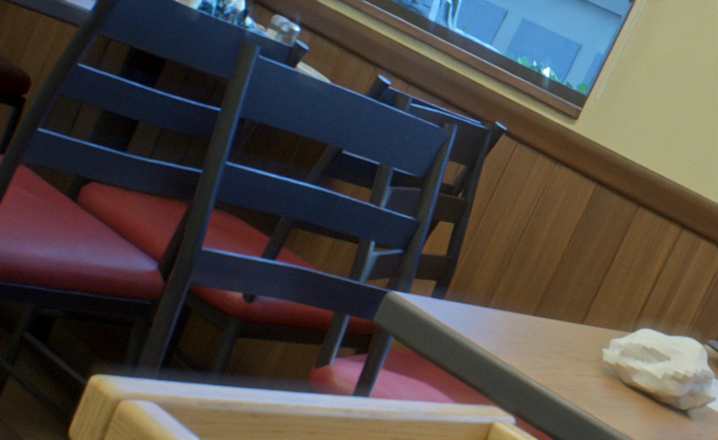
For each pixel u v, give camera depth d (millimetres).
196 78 2887
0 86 2687
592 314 2432
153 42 1606
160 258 2051
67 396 2535
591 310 2434
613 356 1207
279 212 1531
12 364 2144
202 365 2739
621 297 2417
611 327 2414
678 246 2396
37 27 3126
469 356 1066
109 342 2846
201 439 652
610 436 1010
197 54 1673
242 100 1425
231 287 1484
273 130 2777
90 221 1899
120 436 585
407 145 1690
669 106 2458
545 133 2523
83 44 1525
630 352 1196
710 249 2373
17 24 3158
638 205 2439
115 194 2151
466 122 2132
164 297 1401
